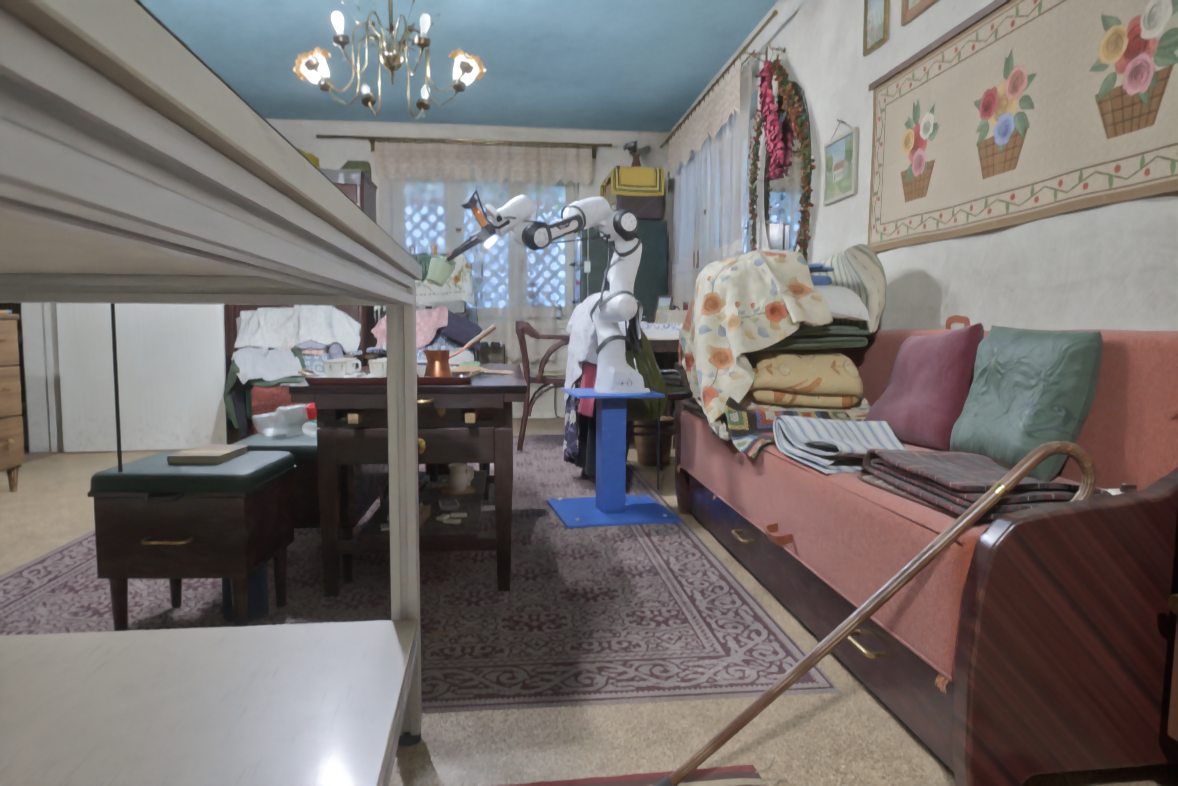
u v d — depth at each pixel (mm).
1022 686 1135
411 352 1307
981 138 2199
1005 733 1138
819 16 3370
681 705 1522
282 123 6016
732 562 2466
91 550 2517
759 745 1376
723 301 2498
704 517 2825
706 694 1557
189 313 4558
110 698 1045
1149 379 1455
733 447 2318
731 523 2484
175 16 3996
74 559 2417
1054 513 1119
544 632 1871
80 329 4437
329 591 2101
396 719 1030
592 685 1593
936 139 2443
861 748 1366
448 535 2128
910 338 2238
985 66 2182
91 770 874
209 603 2045
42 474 3829
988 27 2165
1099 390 1580
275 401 4378
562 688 1579
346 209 635
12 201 249
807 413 2292
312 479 2165
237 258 428
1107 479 1543
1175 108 1549
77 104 236
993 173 2142
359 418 1998
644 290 5818
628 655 1742
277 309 4925
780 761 1324
